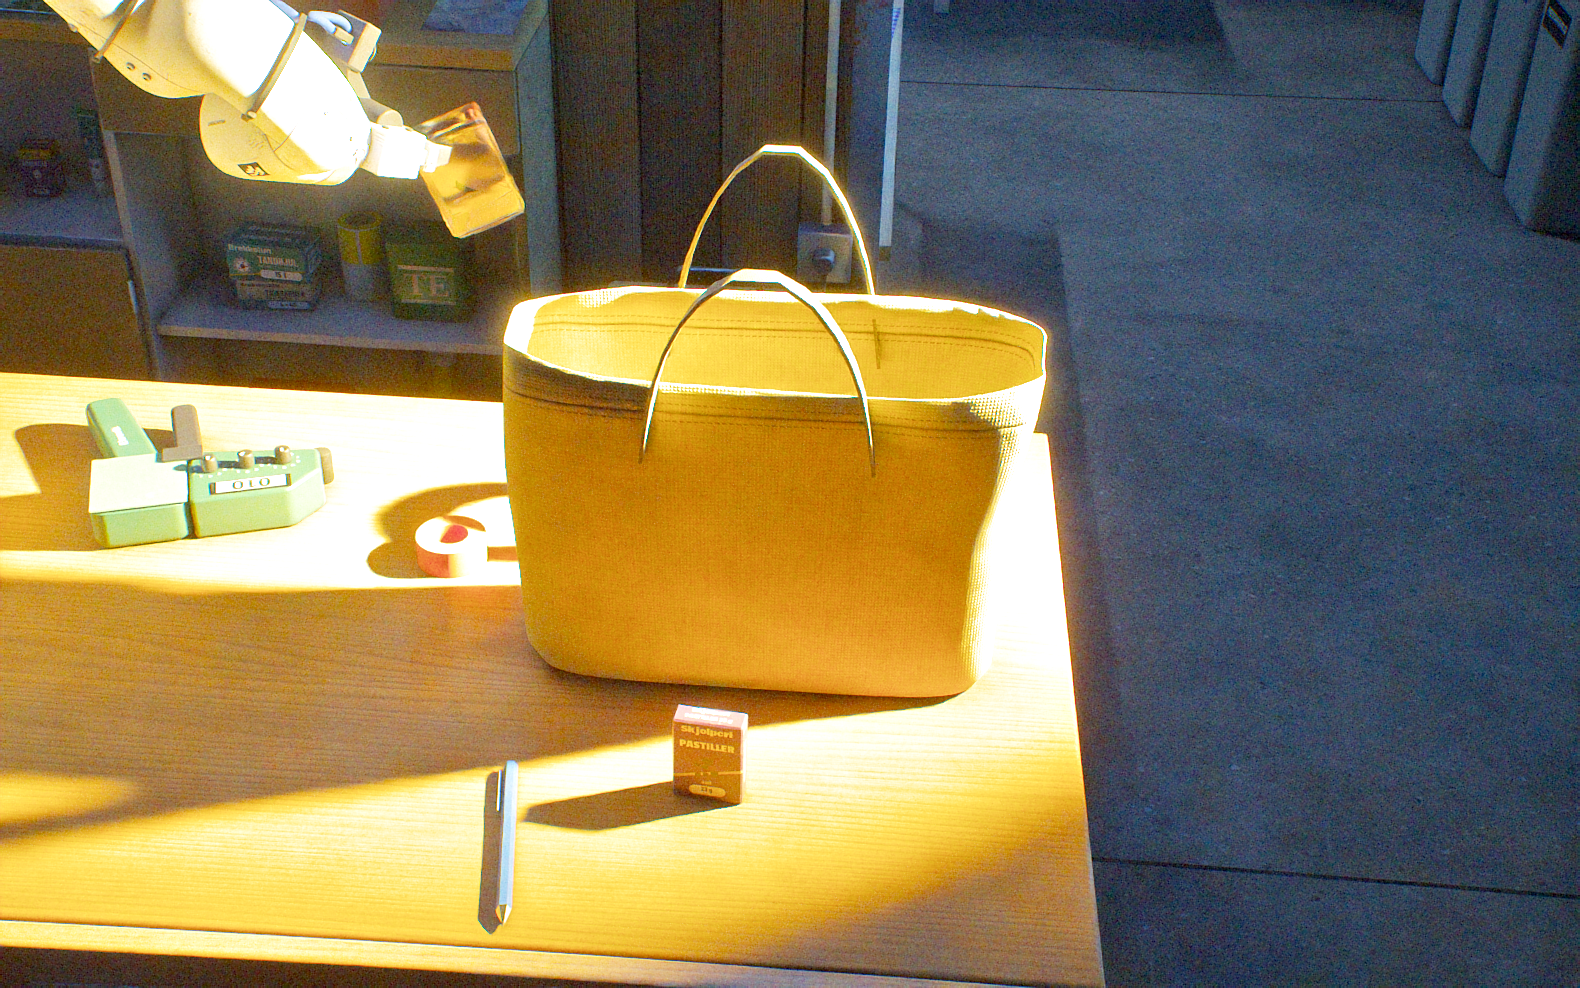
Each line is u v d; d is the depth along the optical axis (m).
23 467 1.466
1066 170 4.428
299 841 1.116
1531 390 3.542
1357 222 4.197
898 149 4.520
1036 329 1.193
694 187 2.817
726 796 1.149
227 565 1.359
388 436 1.521
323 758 1.180
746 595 1.195
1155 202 4.275
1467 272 3.982
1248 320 3.771
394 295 2.769
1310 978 2.263
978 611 1.205
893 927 1.066
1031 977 1.037
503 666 1.264
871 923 1.068
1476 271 3.987
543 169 2.707
